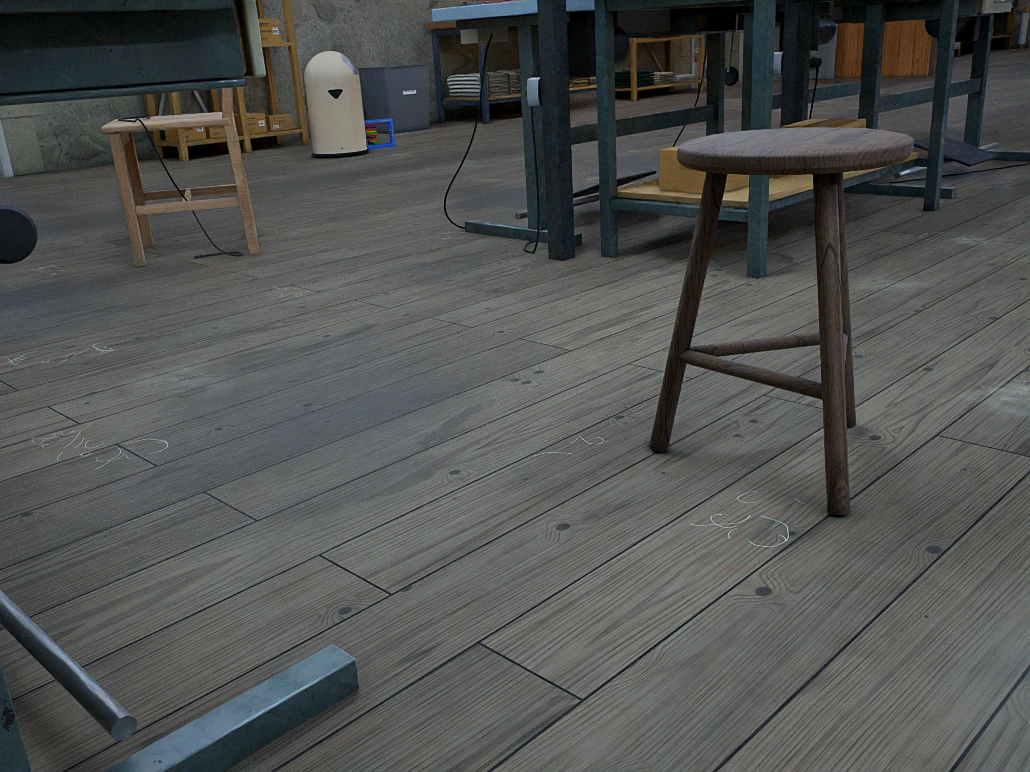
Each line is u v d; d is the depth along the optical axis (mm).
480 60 7849
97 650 1148
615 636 1114
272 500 1503
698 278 1468
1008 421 1631
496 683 1045
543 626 1141
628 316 2361
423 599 1211
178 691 1065
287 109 7409
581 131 3338
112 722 901
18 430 1857
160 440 1767
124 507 1511
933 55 10471
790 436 1622
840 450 1329
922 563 1226
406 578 1261
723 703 994
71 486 1597
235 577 1289
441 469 1576
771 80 2485
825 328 1308
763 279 2627
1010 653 1046
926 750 916
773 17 2433
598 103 2854
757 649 1076
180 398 1979
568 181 2929
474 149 6186
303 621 1180
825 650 1068
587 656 1081
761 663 1052
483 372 2025
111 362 2242
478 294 2650
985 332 2086
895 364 1928
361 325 2421
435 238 3445
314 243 3484
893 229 3139
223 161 6338
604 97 2832
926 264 2678
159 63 813
